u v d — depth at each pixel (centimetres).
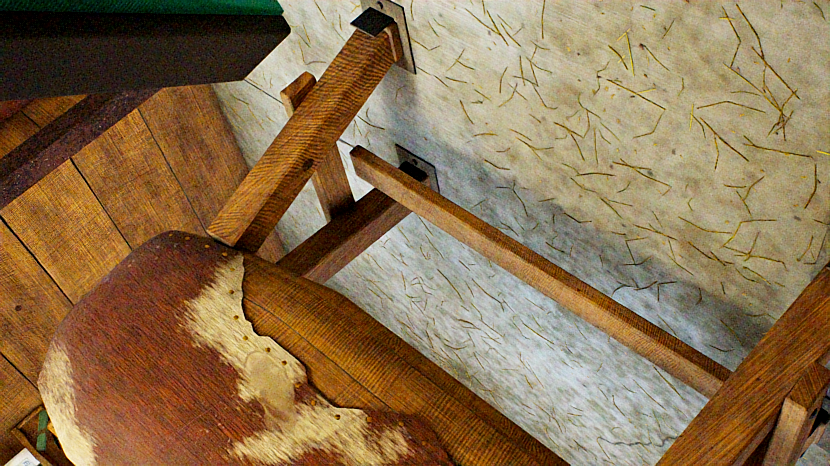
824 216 153.3
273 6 8.2
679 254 190.1
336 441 158.8
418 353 175.6
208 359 174.0
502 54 186.8
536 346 277.0
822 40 130.3
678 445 147.2
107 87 7.1
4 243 295.6
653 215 187.3
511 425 162.5
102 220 320.7
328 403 163.4
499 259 202.0
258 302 180.7
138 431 172.7
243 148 351.0
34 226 300.8
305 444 159.8
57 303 324.1
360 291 368.3
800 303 150.9
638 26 153.8
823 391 143.0
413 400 162.5
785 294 174.6
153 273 189.1
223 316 178.9
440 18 194.1
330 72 206.7
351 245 232.5
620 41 159.3
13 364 336.6
